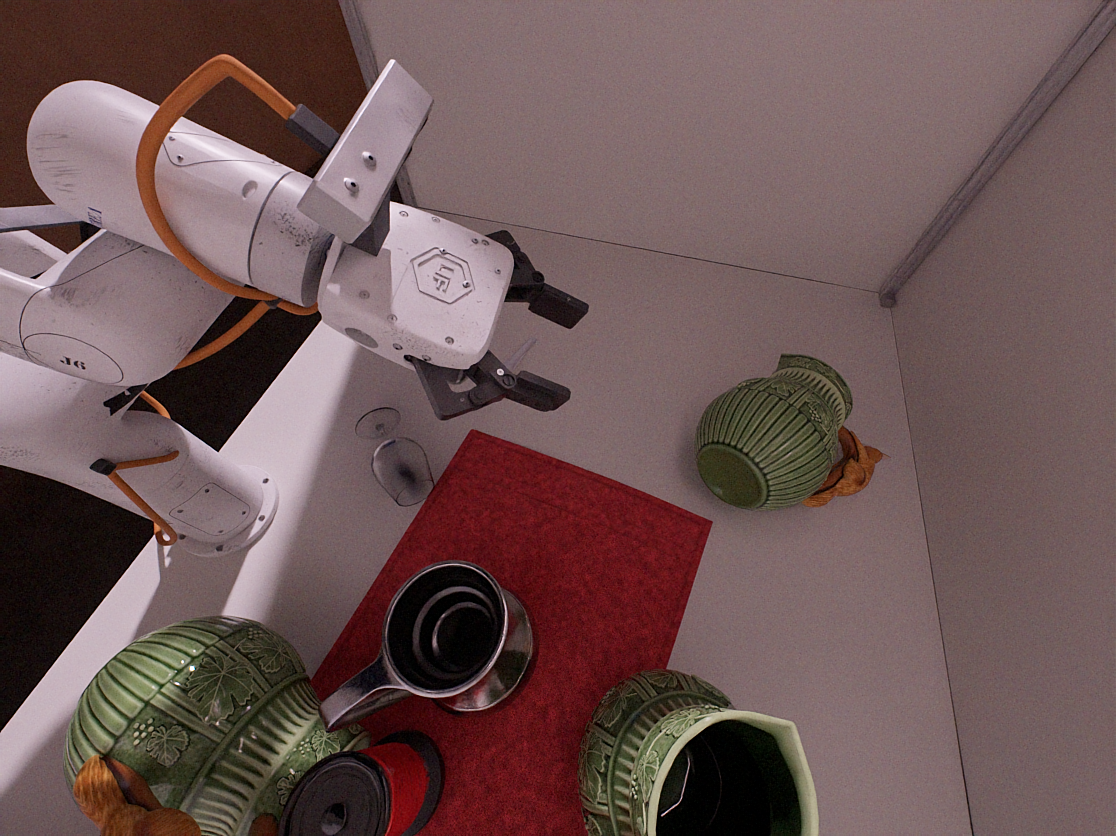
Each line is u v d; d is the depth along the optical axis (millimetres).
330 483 641
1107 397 420
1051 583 431
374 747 390
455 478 643
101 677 387
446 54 728
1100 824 351
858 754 483
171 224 241
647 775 300
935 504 609
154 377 284
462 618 530
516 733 485
